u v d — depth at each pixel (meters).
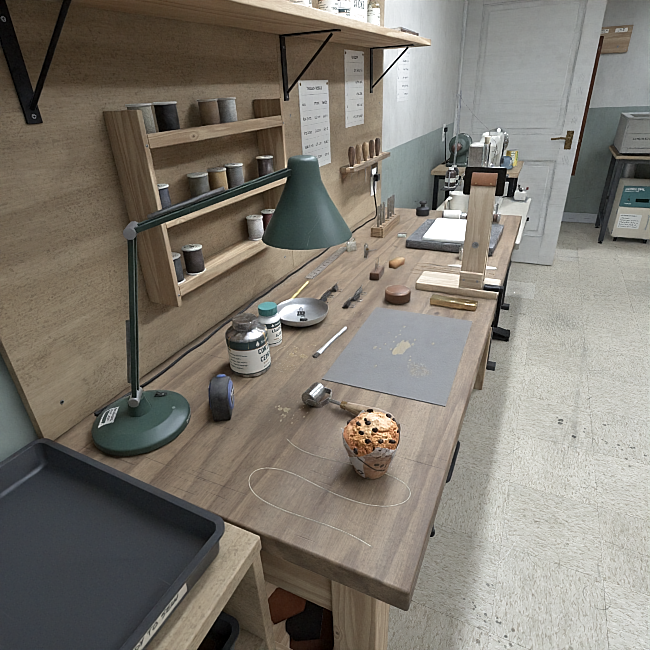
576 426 2.038
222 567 0.545
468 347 1.007
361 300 1.251
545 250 3.725
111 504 0.632
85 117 0.743
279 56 1.214
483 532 1.582
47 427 0.773
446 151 3.475
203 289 1.088
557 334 2.769
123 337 0.891
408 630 1.309
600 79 4.242
